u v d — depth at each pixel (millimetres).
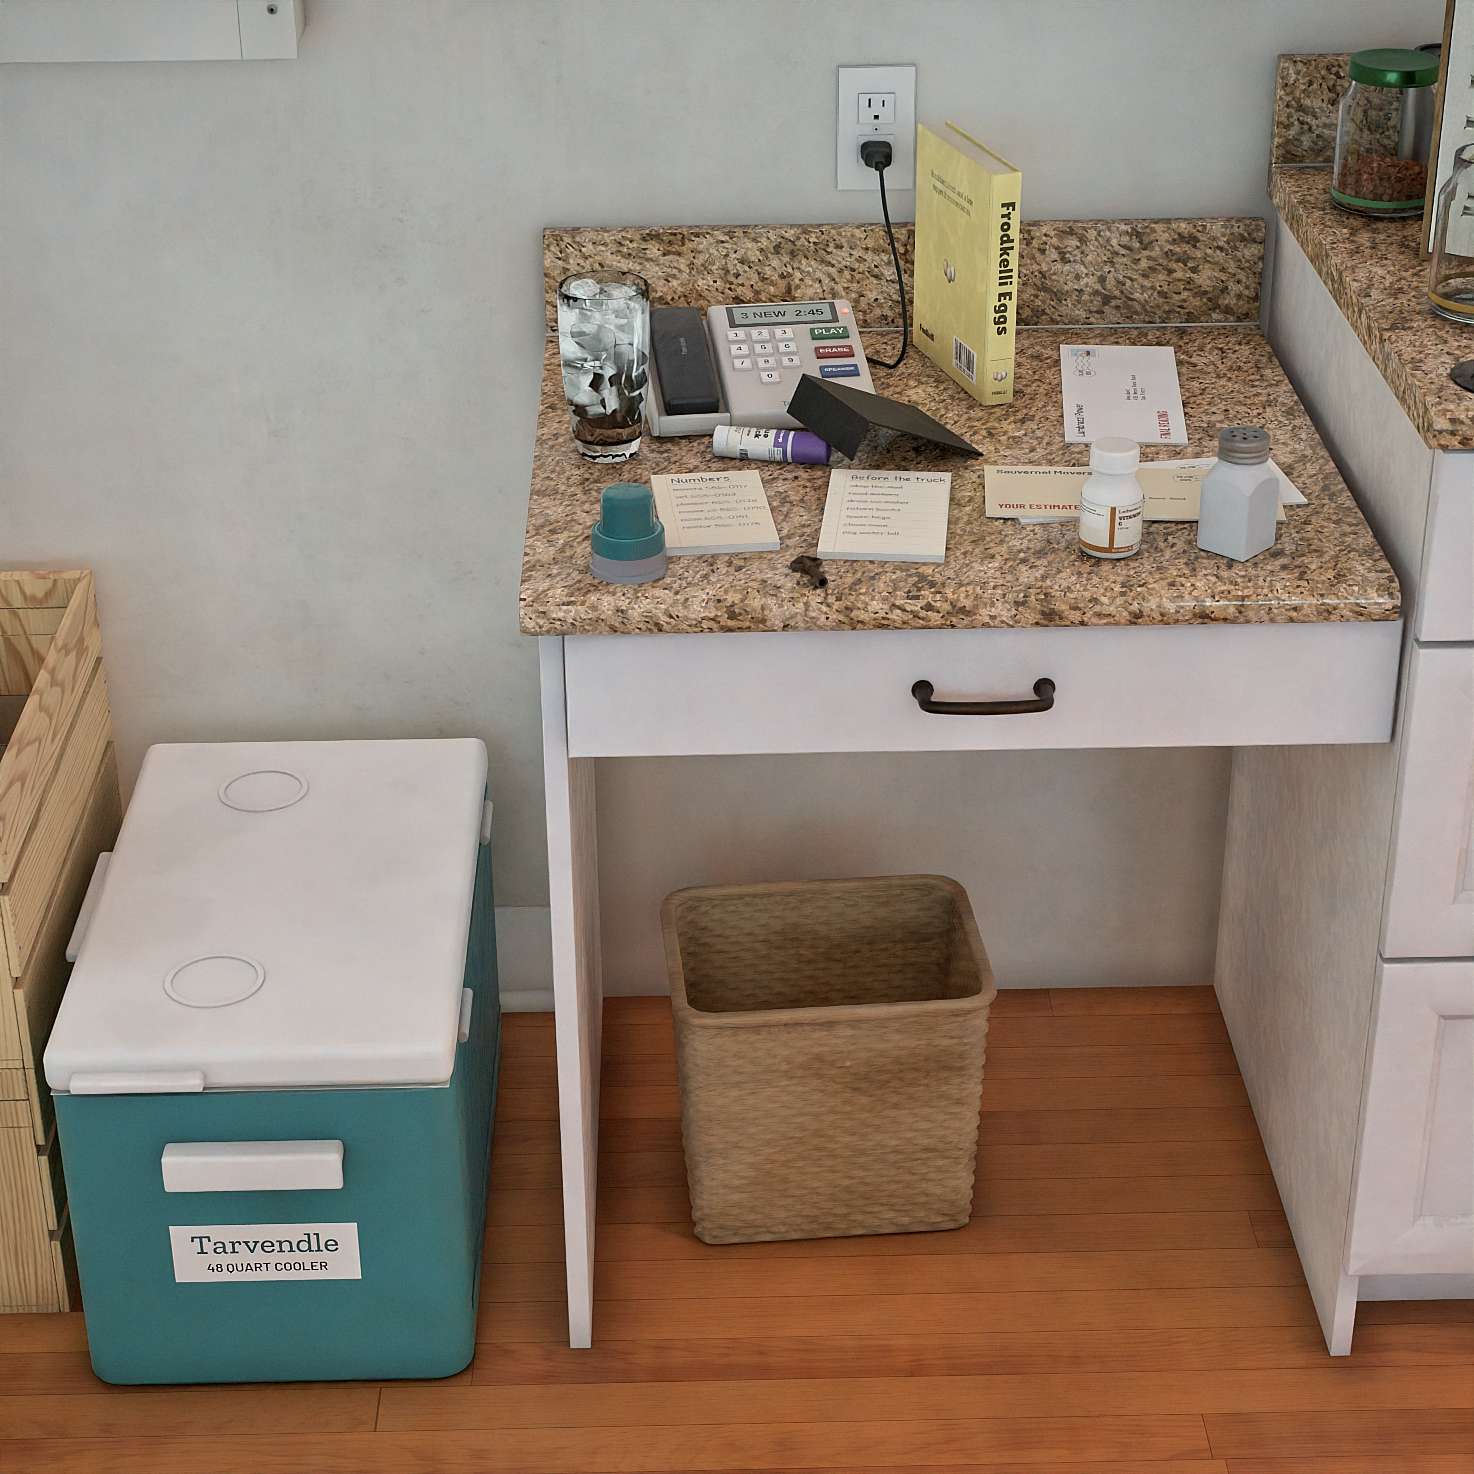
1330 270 2425
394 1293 2482
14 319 2718
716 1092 2610
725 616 2194
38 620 2786
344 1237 2453
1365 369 2357
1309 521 2307
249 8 2489
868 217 2690
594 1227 2711
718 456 2441
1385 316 2284
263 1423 2488
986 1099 2910
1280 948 2739
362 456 2790
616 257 2680
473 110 2634
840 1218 2697
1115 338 2693
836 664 2237
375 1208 2440
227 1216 2440
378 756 2820
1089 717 2264
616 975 3074
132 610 2862
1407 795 2265
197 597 2856
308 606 2864
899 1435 2467
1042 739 2272
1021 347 2673
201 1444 2465
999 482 2374
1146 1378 2530
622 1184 2788
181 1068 2369
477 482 2806
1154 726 2269
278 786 2768
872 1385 2525
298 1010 2417
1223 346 2671
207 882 2607
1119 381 2586
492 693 2913
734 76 2625
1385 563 2233
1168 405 2532
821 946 2798
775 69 2623
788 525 2309
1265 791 2797
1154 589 2201
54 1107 2572
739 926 2781
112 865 2638
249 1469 2436
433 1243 2459
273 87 2620
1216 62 2629
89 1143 2402
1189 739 2275
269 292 2711
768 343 2546
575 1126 2460
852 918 2788
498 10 2592
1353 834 2429
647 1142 2850
